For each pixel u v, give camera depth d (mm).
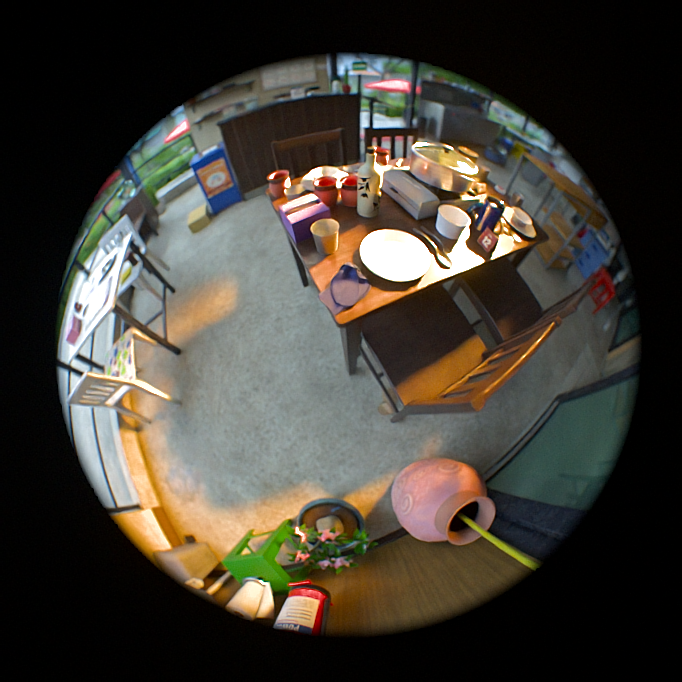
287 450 1153
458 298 1457
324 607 326
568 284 1560
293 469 1116
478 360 844
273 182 688
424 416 1207
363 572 644
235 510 1002
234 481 1073
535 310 926
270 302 1460
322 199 687
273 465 1121
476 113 1964
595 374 1212
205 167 1300
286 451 1151
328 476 1104
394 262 630
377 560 721
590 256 1357
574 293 650
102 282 717
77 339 591
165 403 1223
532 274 1566
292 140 840
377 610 340
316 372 1302
